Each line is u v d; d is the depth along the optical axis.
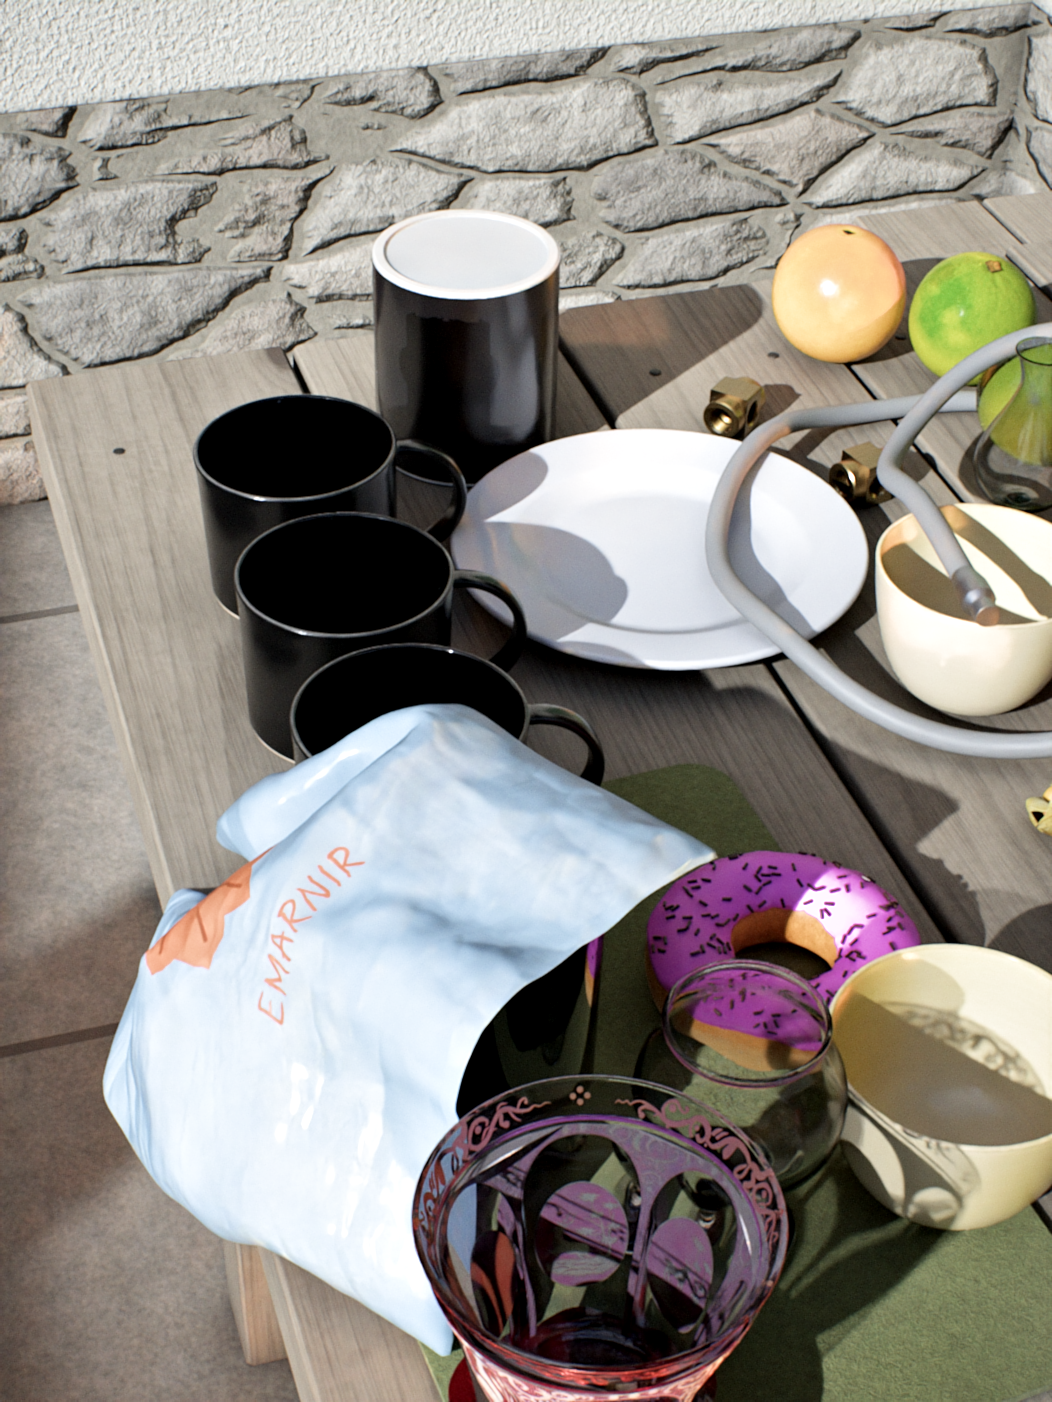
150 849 0.976
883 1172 0.759
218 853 0.944
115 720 1.038
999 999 0.809
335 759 0.831
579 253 2.523
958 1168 0.739
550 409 1.168
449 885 0.761
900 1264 0.780
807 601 1.061
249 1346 1.614
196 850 0.945
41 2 2.180
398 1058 0.726
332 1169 0.752
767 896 0.879
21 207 2.293
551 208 2.478
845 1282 0.773
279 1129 0.762
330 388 1.240
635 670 1.046
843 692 1.004
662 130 2.461
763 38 2.431
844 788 0.985
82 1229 1.723
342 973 0.741
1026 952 0.906
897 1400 0.737
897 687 1.040
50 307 2.369
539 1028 0.765
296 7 2.261
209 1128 0.779
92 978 1.932
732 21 2.415
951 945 0.804
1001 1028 0.814
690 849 0.780
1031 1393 0.741
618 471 1.152
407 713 0.822
